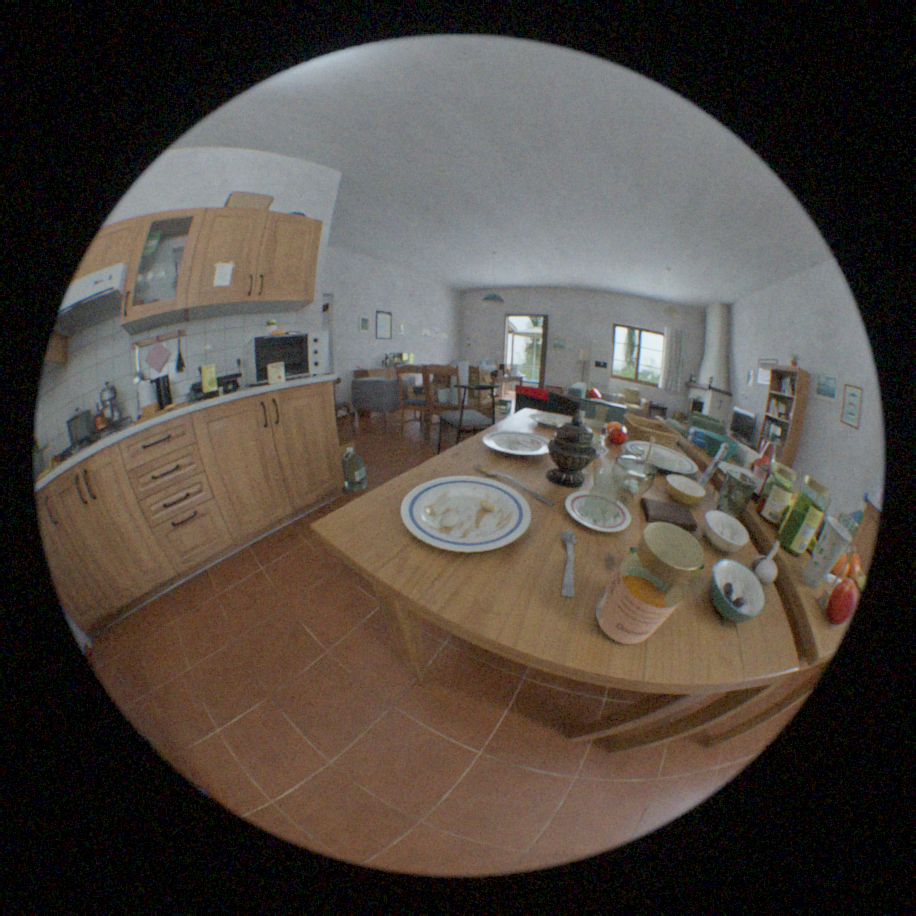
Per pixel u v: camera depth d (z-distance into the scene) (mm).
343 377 3759
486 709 499
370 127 505
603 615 170
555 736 365
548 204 1658
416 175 1279
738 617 99
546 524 343
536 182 1294
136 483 412
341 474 1620
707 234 893
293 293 1125
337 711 425
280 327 1366
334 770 204
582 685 534
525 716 460
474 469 518
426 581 245
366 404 3228
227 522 910
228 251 611
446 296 5513
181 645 333
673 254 1700
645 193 877
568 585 230
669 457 518
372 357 4180
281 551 1101
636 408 4206
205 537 782
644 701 207
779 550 143
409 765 286
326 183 990
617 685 123
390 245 2953
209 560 827
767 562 127
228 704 251
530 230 2372
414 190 1547
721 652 89
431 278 4836
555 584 237
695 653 107
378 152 846
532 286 4987
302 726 323
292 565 1027
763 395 1545
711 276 1631
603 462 571
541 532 326
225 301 759
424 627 823
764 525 215
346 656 646
